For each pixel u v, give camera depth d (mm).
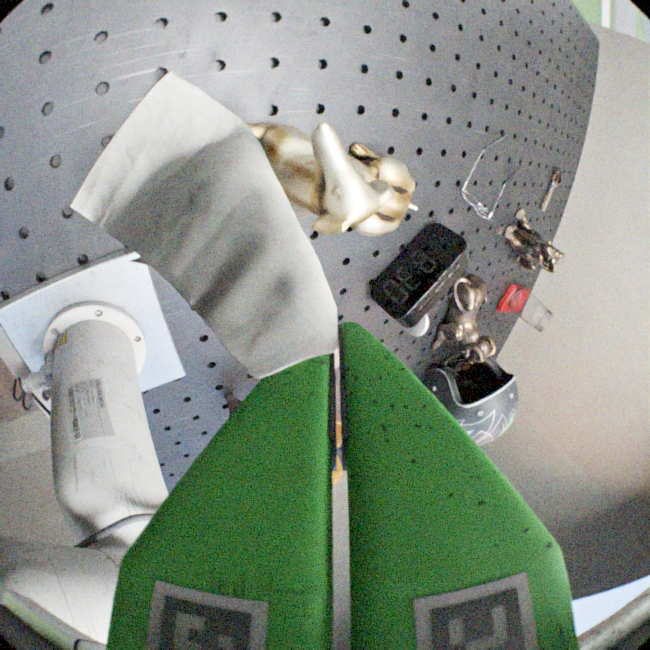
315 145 172
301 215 277
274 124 248
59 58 109
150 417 411
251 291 98
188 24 153
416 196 420
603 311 875
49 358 232
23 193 162
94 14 99
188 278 110
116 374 227
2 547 57
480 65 307
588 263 886
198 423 477
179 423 453
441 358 845
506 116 397
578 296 963
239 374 458
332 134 166
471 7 229
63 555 87
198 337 377
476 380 905
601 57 454
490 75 326
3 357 224
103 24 111
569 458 1112
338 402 676
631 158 573
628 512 777
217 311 95
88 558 99
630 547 719
